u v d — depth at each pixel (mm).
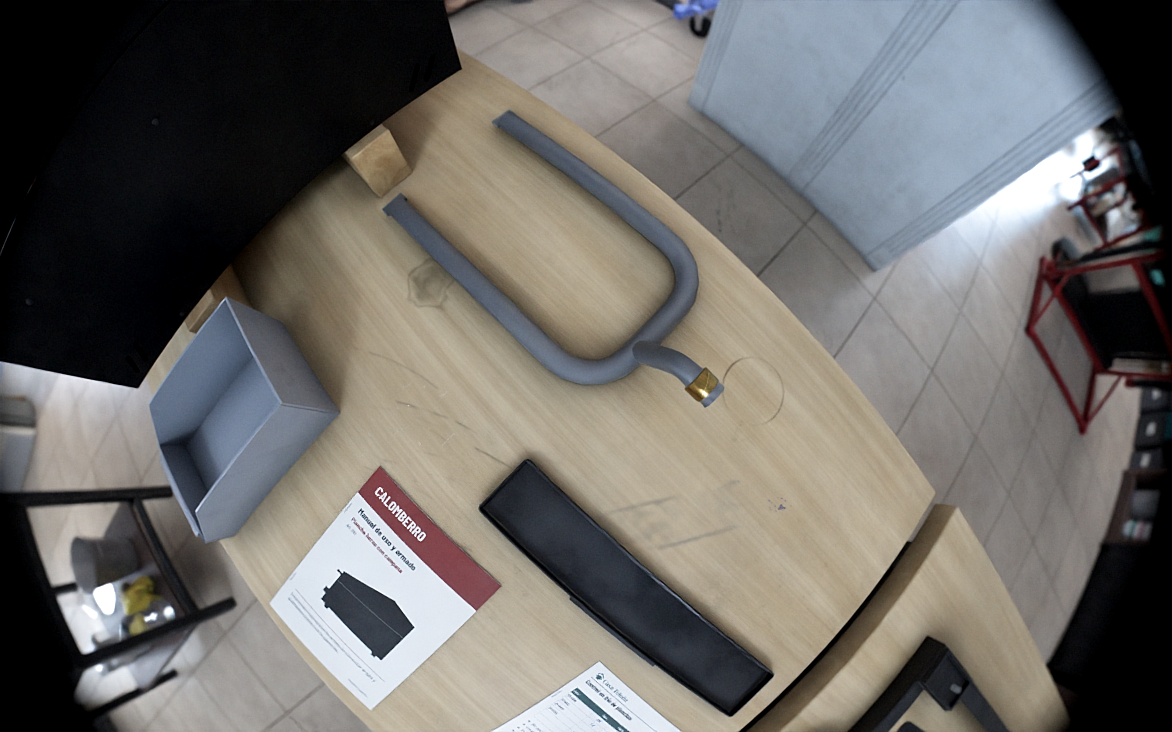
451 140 381
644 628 299
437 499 317
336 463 320
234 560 297
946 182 811
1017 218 1417
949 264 1327
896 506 319
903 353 1245
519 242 359
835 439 331
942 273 1316
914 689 241
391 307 346
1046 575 1063
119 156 135
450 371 336
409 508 313
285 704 966
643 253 359
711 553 313
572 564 308
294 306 345
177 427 288
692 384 267
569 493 320
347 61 228
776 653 294
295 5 160
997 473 1163
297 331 341
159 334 251
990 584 281
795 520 318
